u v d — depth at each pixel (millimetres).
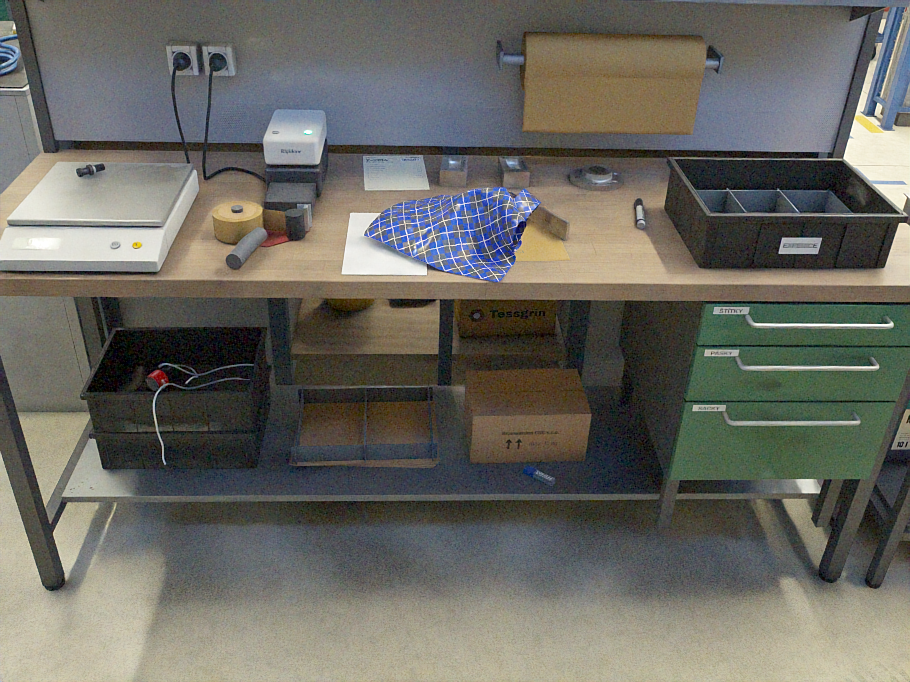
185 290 1690
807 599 2213
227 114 2150
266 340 2635
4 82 2241
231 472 2254
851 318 1788
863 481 2082
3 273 1675
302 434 2370
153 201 1786
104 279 1671
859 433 1951
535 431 2269
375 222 1821
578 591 2211
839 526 2178
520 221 1708
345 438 2362
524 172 2073
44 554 2098
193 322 2592
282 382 2715
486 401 2282
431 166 2184
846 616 2173
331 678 1980
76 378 2676
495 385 2342
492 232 1773
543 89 2006
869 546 2373
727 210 1988
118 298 2539
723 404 1892
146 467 2250
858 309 1777
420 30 2063
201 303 2559
